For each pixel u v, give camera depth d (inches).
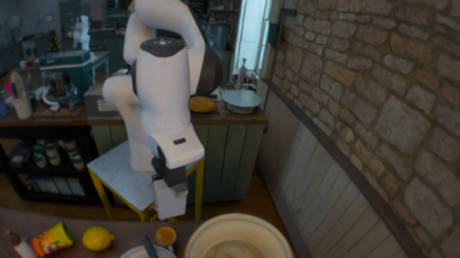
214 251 21.09
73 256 17.99
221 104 58.39
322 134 51.22
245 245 22.11
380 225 30.39
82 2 201.28
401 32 27.56
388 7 28.98
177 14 16.94
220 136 54.08
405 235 24.79
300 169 60.16
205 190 64.75
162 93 11.06
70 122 42.43
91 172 30.88
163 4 16.42
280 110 73.21
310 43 56.66
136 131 28.22
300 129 60.52
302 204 58.05
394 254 25.78
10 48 161.97
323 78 51.78
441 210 20.01
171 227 24.87
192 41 16.65
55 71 43.65
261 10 115.46
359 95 39.97
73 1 196.82
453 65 18.45
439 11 18.81
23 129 41.36
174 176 15.21
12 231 16.87
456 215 17.11
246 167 62.54
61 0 189.58
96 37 162.14
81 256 18.37
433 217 21.25
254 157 60.86
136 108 28.57
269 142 82.69
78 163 52.07
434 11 19.78
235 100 53.68
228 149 57.07
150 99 11.22
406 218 26.52
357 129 40.85
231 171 62.17
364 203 35.25
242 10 113.55
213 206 71.47
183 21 17.14
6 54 156.60
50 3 186.36
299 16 60.83
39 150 51.27
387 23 29.89
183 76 11.40
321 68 52.47
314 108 56.70
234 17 140.19
